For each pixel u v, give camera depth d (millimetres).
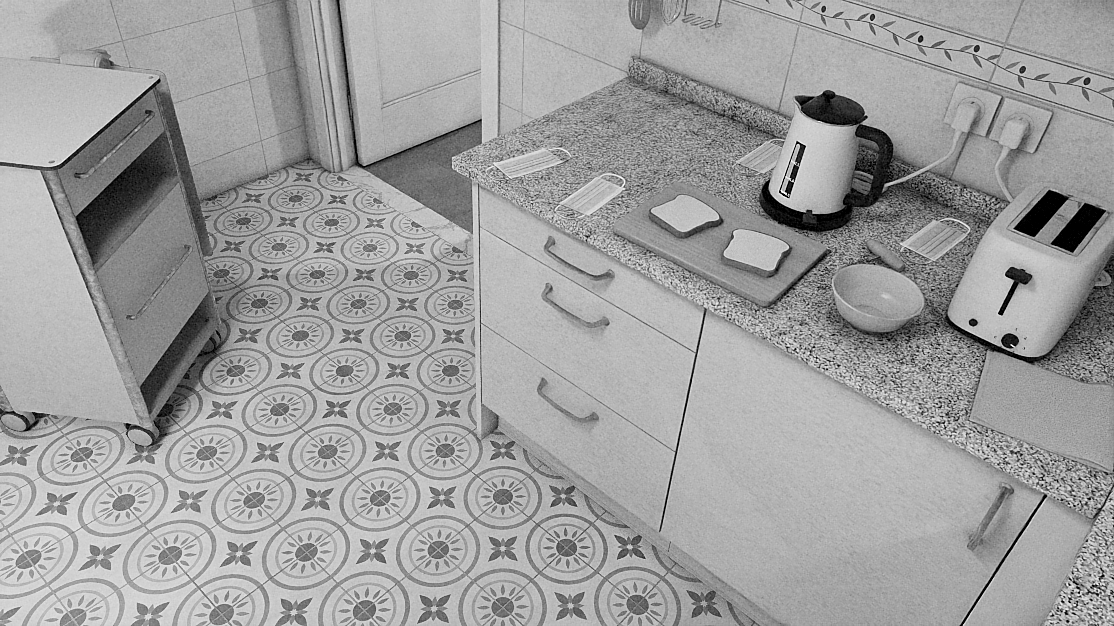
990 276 1349
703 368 1632
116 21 2716
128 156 2018
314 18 3044
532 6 2299
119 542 2081
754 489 1691
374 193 3339
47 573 2010
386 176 3441
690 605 2022
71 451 2288
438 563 2075
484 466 2313
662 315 1642
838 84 1808
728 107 1998
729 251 1538
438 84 3569
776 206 1678
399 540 2120
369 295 2853
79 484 2207
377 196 3324
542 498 2240
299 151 3469
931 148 1735
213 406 2435
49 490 2189
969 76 1625
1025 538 1318
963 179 1720
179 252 2296
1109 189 1553
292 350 2628
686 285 1505
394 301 2835
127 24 2744
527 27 2347
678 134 1935
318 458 2308
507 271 1926
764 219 1649
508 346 2067
